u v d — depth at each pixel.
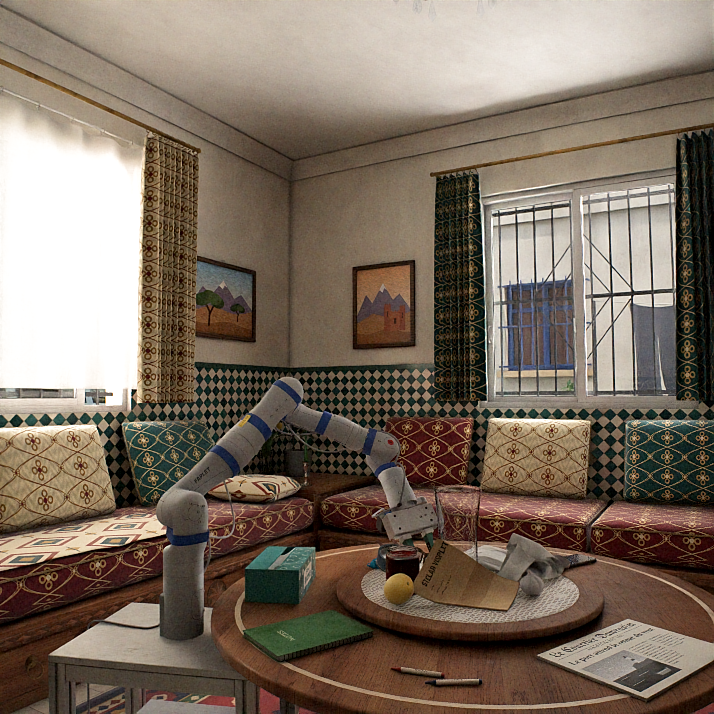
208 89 3.365
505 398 3.762
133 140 3.301
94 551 2.268
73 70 2.962
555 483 3.285
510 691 0.961
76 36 2.820
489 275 3.845
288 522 3.264
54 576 2.095
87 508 2.723
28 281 2.721
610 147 3.453
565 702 0.921
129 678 1.260
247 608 1.355
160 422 3.312
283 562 1.457
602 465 3.404
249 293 4.099
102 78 3.092
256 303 4.172
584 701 0.922
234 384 3.958
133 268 3.286
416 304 4.006
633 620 1.241
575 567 1.662
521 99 3.494
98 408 3.107
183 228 3.343
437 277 3.848
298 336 4.451
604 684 0.973
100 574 2.253
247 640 1.174
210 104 3.544
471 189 3.741
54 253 2.856
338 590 1.390
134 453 3.100
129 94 3.250
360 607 1.275
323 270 4.371
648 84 3.271
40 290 2.748
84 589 2.196
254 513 3.064
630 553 2.685
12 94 2.706
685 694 0.933
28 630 1.993
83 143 2.972
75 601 2.191
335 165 4.329
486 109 3.624
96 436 2.908
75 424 2.912
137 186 3.320
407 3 2.617
